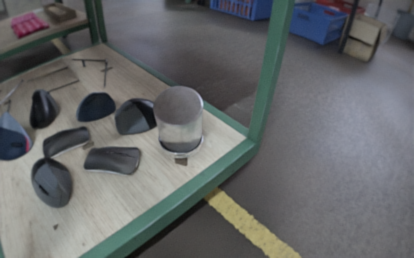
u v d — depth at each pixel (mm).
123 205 353
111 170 390
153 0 2315
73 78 651
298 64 1175
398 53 1662
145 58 1133
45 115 467
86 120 497
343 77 1112
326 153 688
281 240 480
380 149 711
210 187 420
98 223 325
